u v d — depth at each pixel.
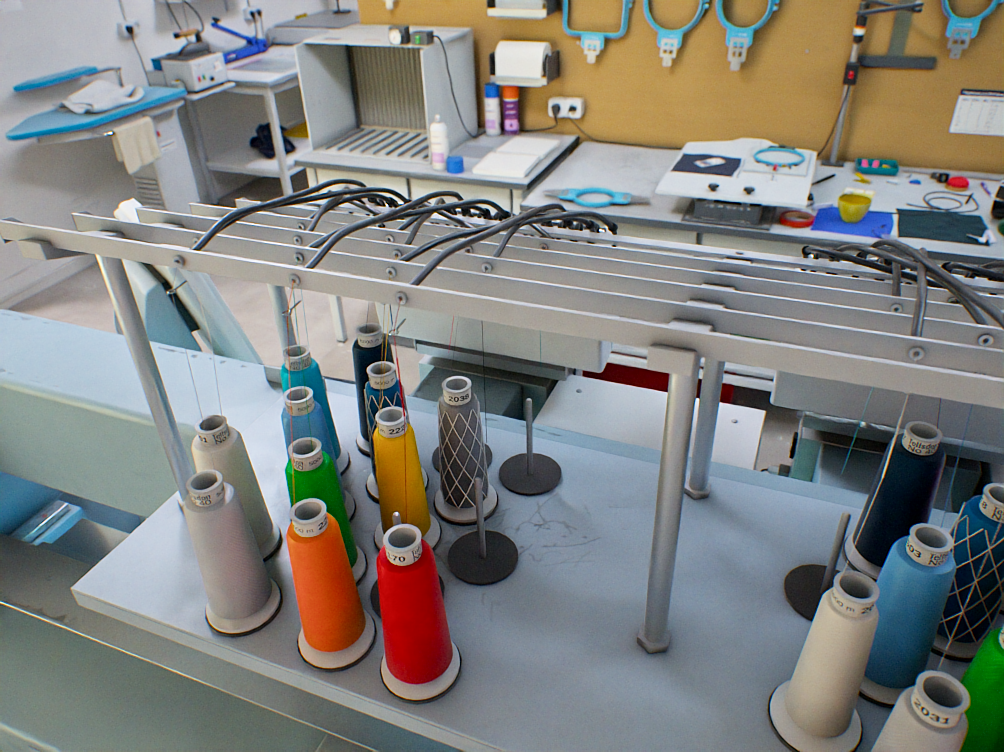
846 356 0.338
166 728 0.907
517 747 0.491
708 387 0.616
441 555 0.631
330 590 0.513
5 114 3.889
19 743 0.919
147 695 0.945
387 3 3.262
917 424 0.550
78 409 0.856
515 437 0.759
